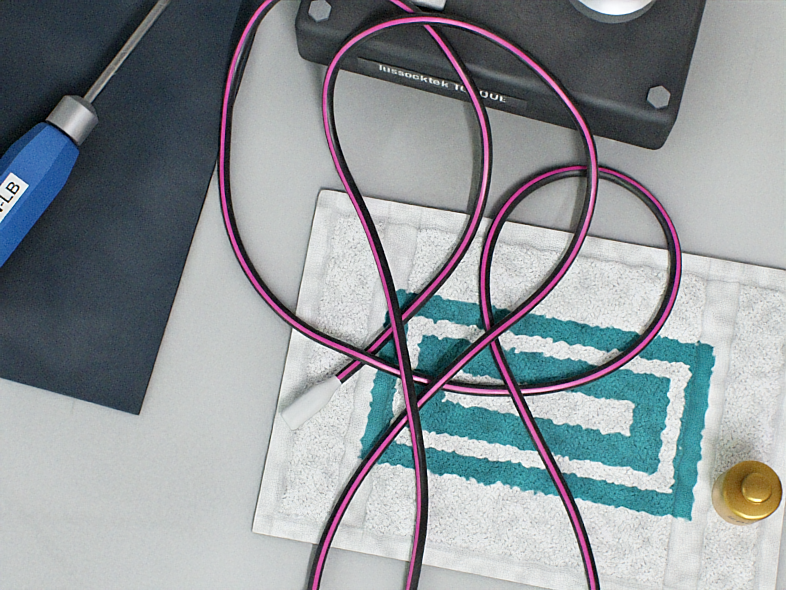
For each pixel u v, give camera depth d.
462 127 0.931
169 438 0.898
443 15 0.874
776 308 0.906
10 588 0.882
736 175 0.925
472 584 0.882
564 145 0.929
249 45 0.938
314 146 0.929
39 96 0.932
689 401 0.896
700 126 0.930
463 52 0.887
